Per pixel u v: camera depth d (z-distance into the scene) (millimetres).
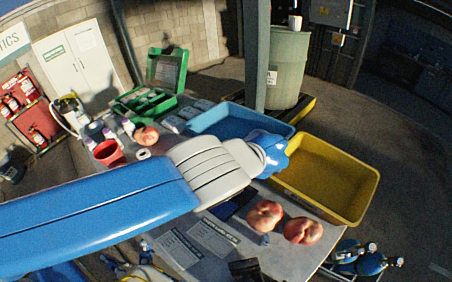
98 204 91
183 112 737
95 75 1670
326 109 1953
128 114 709
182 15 2255
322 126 1724
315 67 2587
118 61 2088
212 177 145
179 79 750
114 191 103
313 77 2672
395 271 545
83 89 1649
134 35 1985
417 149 1346
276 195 478
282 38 1102
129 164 123
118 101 872
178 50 687
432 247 531
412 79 2518
